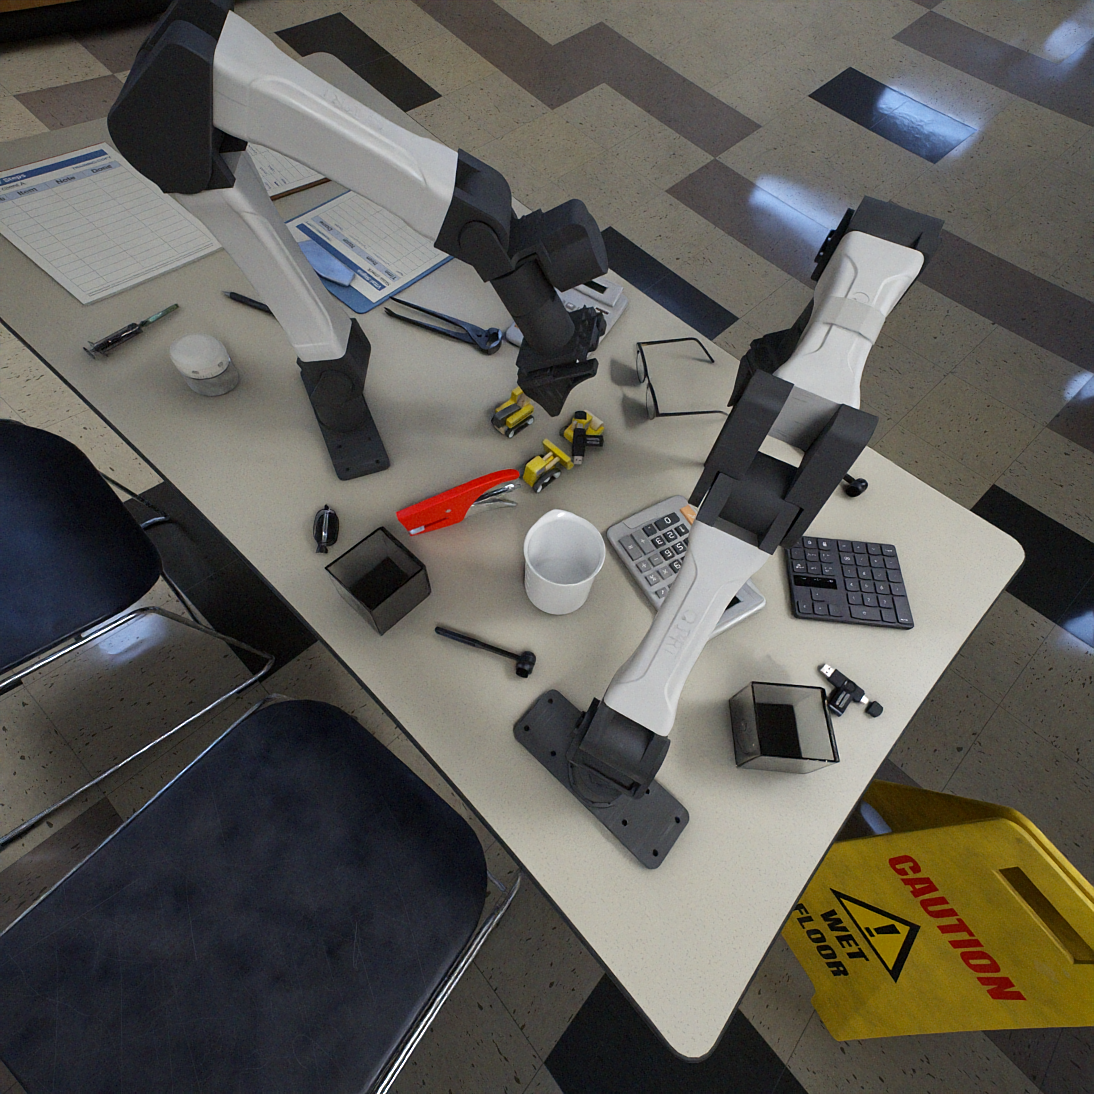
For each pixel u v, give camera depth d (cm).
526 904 127.6
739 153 260.4
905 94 286.4
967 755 150.6
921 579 85.2
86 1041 80.3
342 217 108.8
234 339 94.5
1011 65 299.6
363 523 81.8
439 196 57.5
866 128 273.6
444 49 274.1
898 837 98.0
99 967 83.4
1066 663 164.2
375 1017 82.3
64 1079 78.7
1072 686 161.4
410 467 86.7
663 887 64.9
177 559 156.1
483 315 102.1
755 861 66.9
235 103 52.4
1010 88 291.4
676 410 96.1
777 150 263.0
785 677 76.8
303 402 90.3
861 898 107.3
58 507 112.0
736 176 253.3
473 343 98.2
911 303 225.7
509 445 90.1
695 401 97.3
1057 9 321.7
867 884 105.4
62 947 83.9
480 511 82.5
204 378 86.1
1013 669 162.1
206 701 140.9
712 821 68.3
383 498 83.9
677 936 63.2
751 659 77.5
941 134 274.2
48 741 135.5
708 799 69.2
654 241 231.6
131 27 254.0
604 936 62.6
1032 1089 124.2
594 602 79.2
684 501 86.6
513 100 263.4
